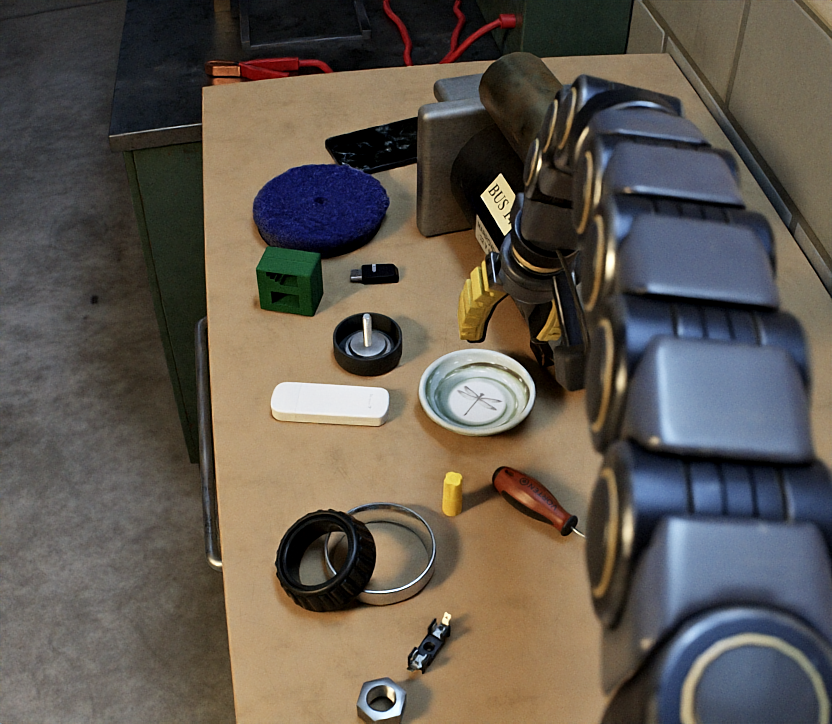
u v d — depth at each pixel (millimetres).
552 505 806
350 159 1115
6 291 2440
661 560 271
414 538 808
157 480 2088
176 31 1600
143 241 1582
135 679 1797
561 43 1455
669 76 1286
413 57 1555
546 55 1465
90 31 3329
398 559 795
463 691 726
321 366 922
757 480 286
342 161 1112
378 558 795
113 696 1771
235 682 720
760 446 291
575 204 411
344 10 1655
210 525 942
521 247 666
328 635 749
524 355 943
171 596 1914
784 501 285
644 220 346
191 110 1439
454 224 1039
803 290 1024
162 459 2124
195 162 1473
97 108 2991
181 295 1652
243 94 1213
